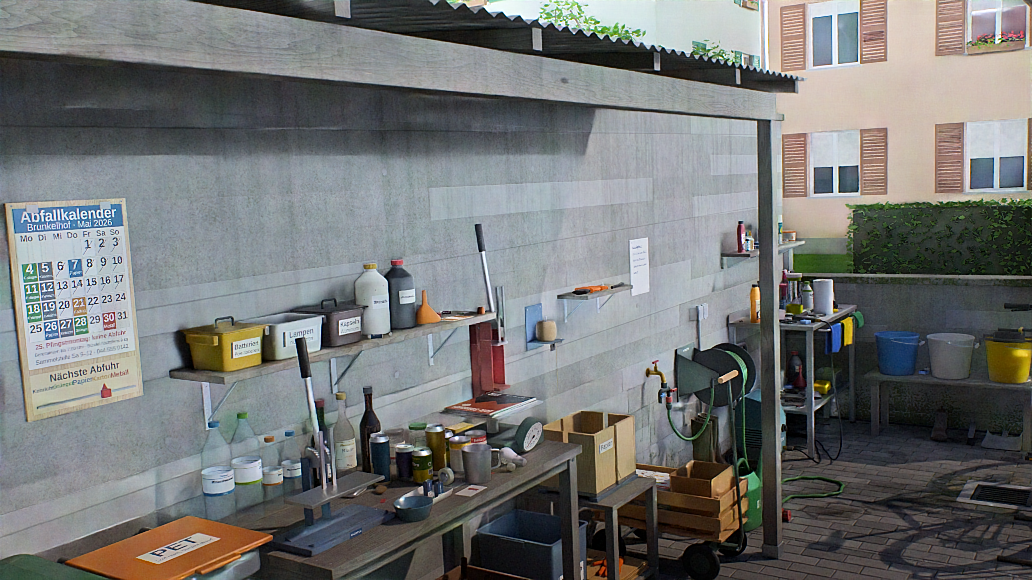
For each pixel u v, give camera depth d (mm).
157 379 2731
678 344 5716
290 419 3156
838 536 4837
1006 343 6103
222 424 2926
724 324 6319
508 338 4209
